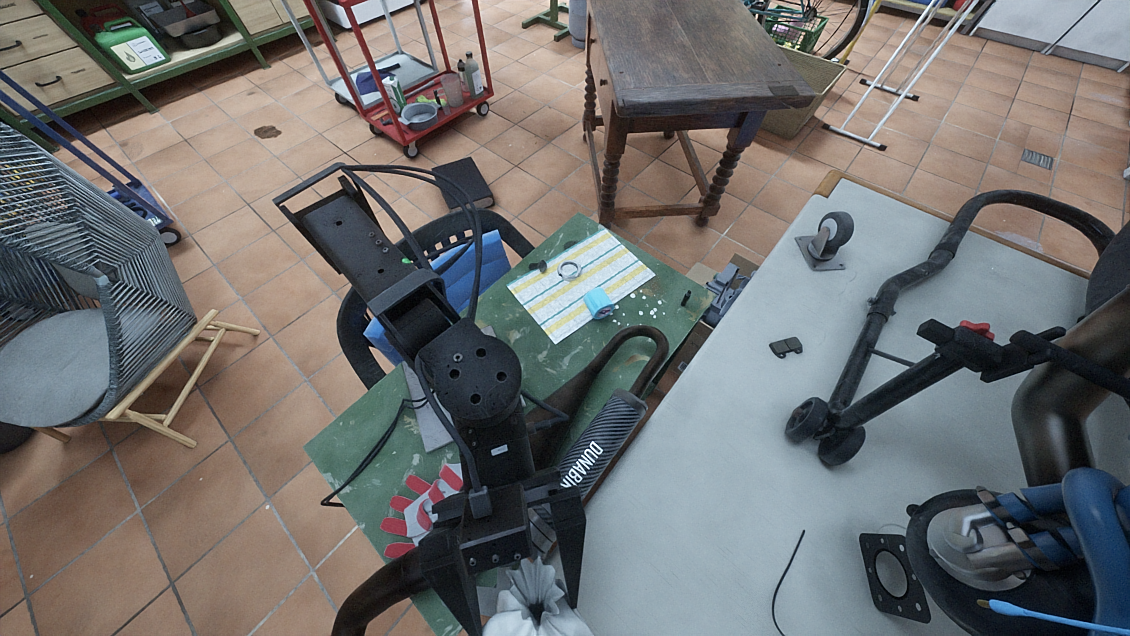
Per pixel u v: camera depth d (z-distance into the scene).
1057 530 0.302
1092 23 2.581
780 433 0.619
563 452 0.662
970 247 0.831
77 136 1.685
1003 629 0.312
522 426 0.318
